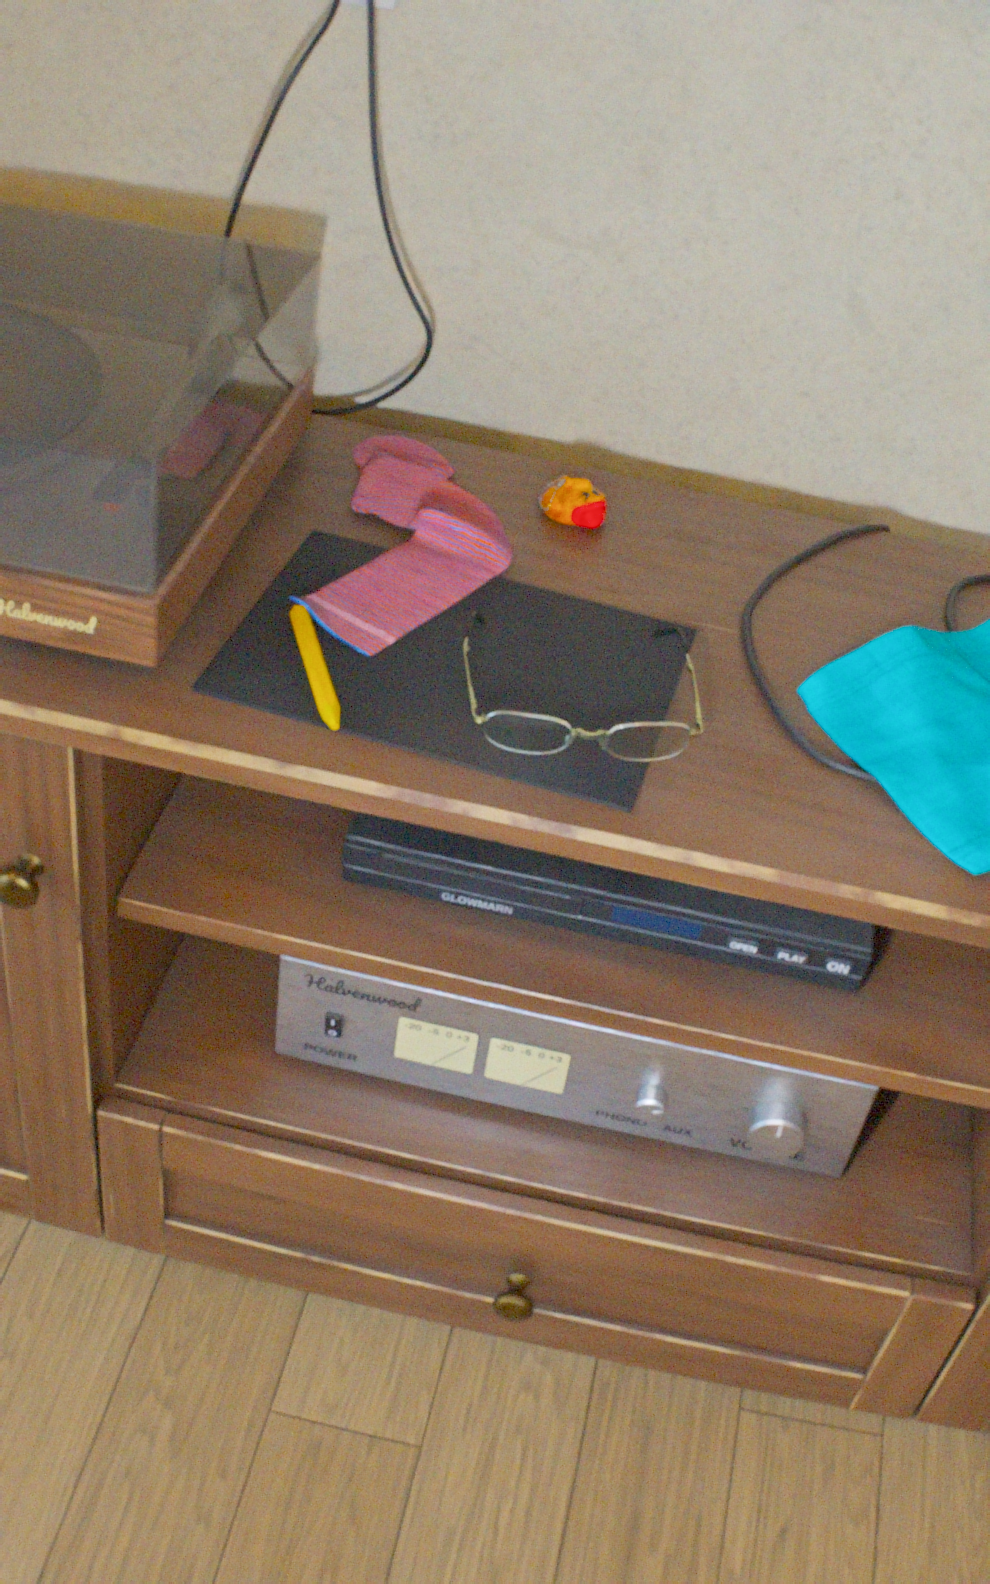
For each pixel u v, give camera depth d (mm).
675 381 1339
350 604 1112
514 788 997
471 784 995
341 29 1210
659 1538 1284
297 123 1262
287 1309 1410
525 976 1139
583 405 1367
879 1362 1256
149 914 1149
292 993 1233
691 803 1007
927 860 993
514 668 1084
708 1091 1217
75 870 1087
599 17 1172
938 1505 1329
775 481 1377
